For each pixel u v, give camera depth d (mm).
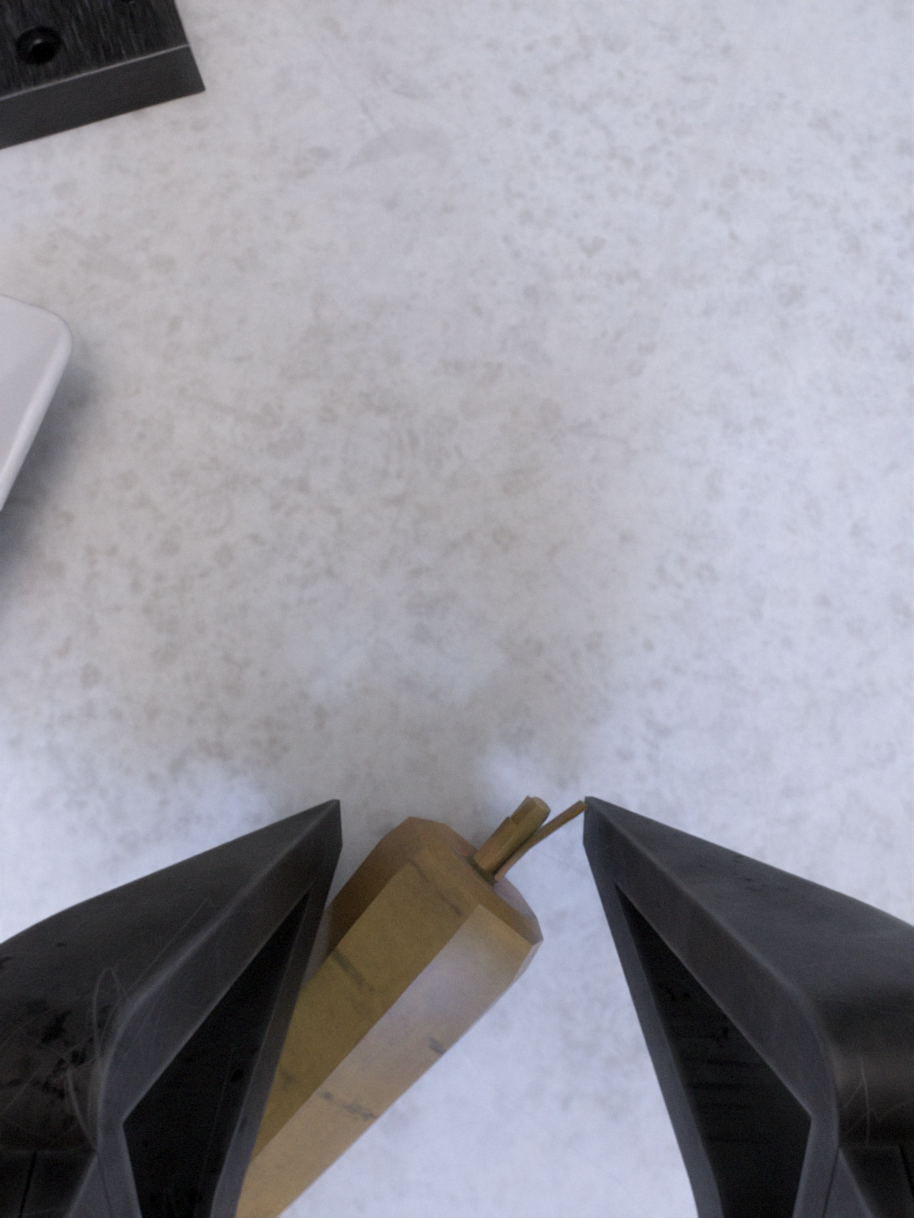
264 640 155
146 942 79
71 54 162
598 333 167
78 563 157
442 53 177
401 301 167
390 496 160
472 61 177
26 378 140
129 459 161
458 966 117
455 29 178
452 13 179
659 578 158
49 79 161
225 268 168
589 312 167
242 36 177
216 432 162
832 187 173
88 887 147
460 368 165
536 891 148
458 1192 140
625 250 170
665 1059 102
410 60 177
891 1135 62
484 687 154
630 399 164
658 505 161
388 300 167
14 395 140
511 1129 141
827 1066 63
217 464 161
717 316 168
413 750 152
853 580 159
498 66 177
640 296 168
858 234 171
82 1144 62
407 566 158
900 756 153
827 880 149
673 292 168
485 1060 143
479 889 120
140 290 167
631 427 163
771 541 160
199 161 172
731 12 180
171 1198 87
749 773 152
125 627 155
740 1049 100
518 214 171
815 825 151
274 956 112
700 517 160
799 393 165
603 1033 144
